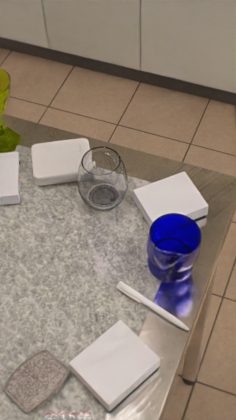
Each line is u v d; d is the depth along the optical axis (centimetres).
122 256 110.3
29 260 110.2
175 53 241.8
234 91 245.5
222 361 194.1
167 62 246.6
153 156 123.8
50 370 97.0
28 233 113.6
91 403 95.1
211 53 235.6
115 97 263.3
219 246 111.2
